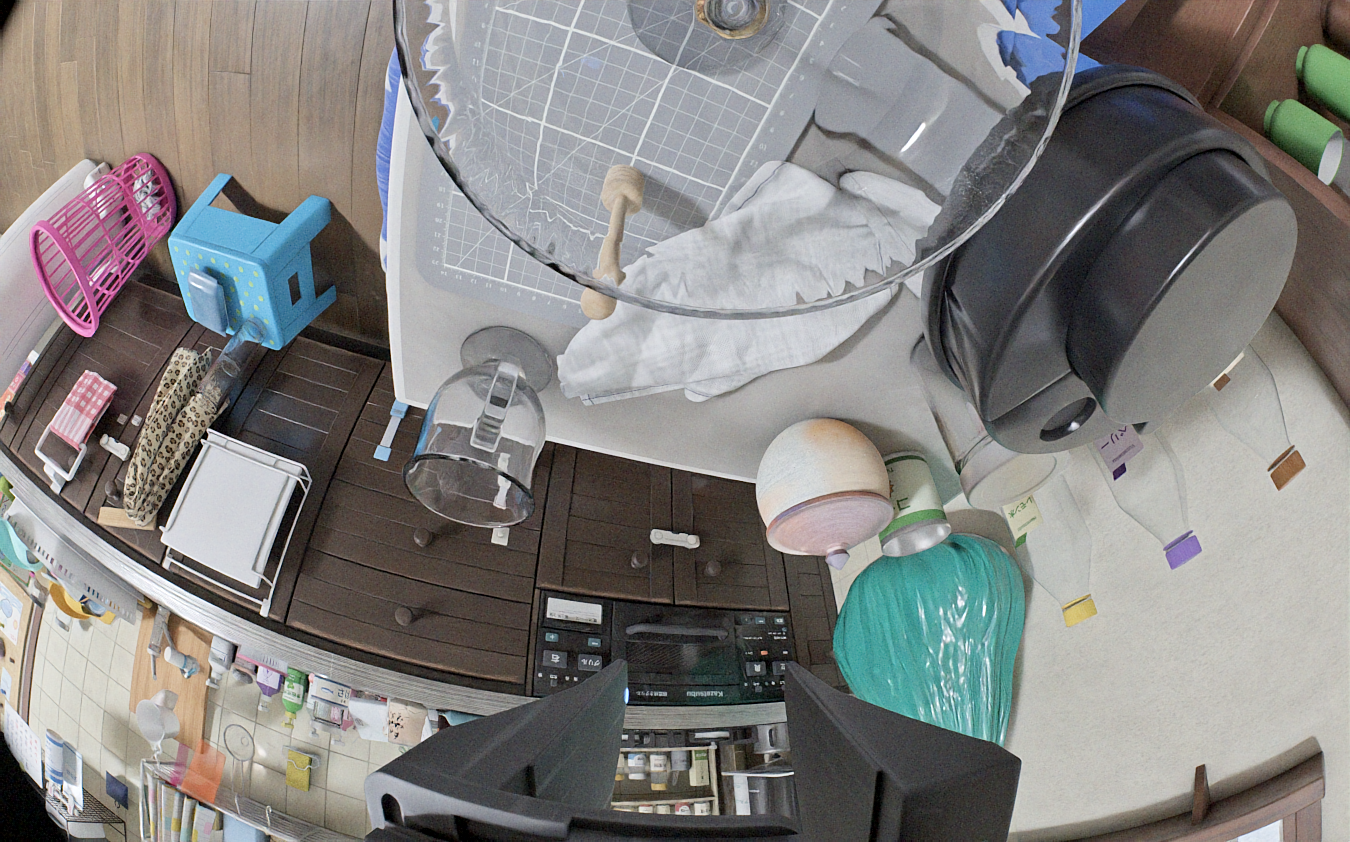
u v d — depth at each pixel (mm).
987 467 238
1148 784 308
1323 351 235
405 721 594
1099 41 328
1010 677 532
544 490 982
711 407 364
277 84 531
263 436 704
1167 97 62
